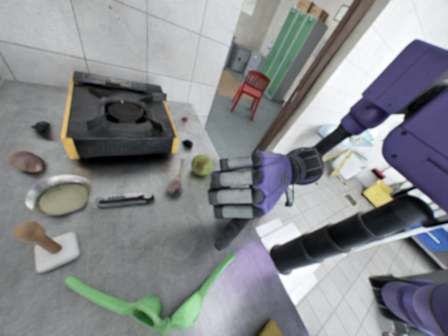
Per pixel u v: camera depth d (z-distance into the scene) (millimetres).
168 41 630
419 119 465
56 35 498
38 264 269
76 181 380
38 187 335
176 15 582
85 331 256
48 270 276
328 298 1367
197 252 395
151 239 374
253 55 4461
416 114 471
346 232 711
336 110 1716
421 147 469
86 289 271
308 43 3456
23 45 485
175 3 556
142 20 554
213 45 711
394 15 1032
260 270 427
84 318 264
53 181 356
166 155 554
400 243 2334
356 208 2481
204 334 307
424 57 432
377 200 2618
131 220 384
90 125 401
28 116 450
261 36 4715
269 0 4100
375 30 1061
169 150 529
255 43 4799
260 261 443
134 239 361
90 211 363
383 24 1051
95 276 300
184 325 272
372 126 611
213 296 351
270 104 4092
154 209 421
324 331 1190
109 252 330
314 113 1563
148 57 642
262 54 4453
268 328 338
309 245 861
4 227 295
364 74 1411
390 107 504
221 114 2729
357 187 2970
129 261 333
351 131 656
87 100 467
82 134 390
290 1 4011
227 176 302
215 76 827
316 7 3219
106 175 429
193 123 739
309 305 1268
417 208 533
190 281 352
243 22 4232
